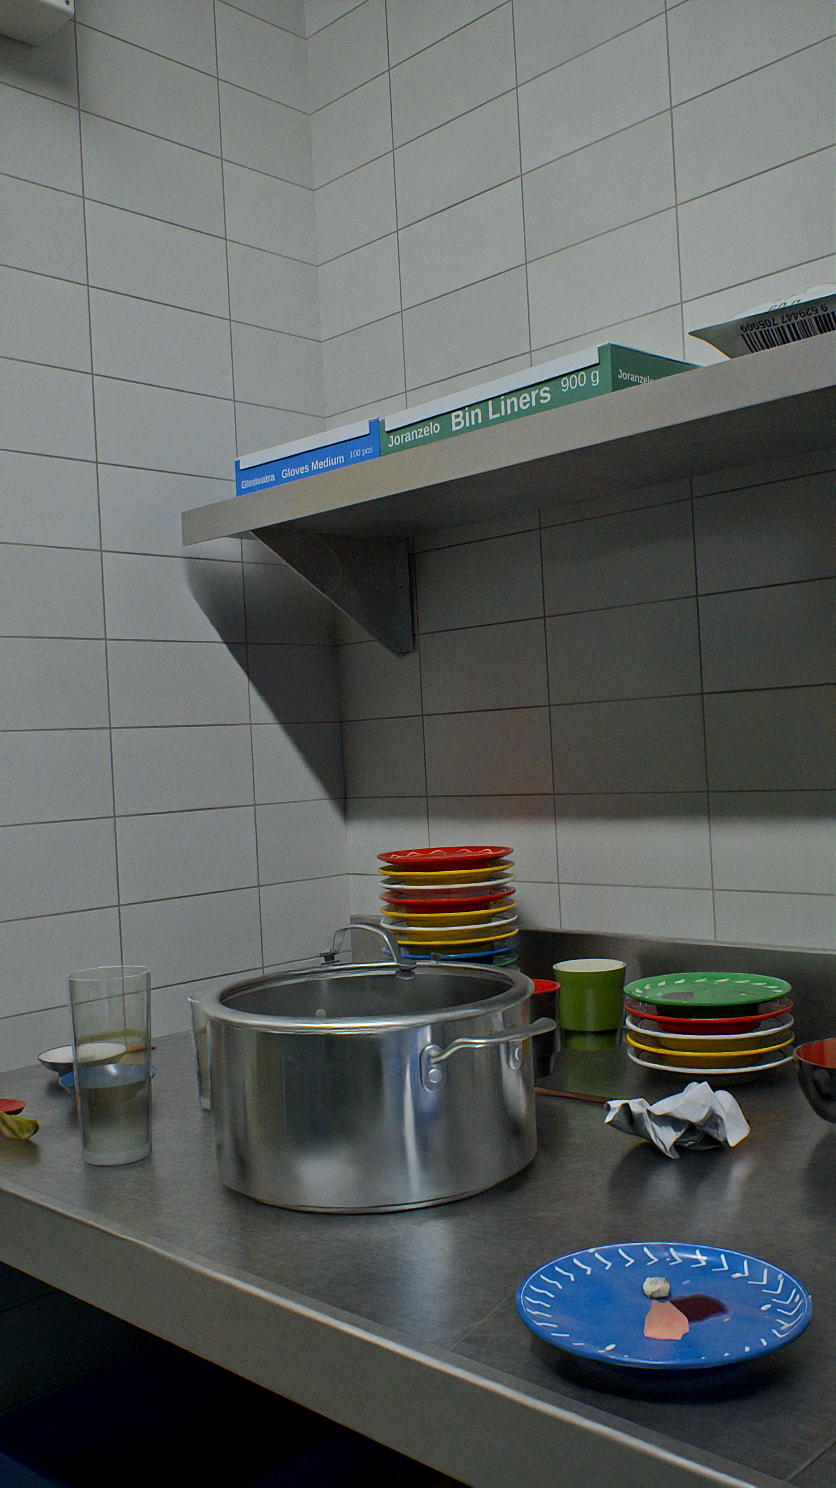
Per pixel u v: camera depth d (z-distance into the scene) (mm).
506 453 1178
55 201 1473
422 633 1632
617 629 1426
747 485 1310
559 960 1468
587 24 1429
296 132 1730
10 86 1440
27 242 1446
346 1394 702
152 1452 1338
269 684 1660
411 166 1620
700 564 1351
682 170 1351
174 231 1586
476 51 1541
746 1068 1138
